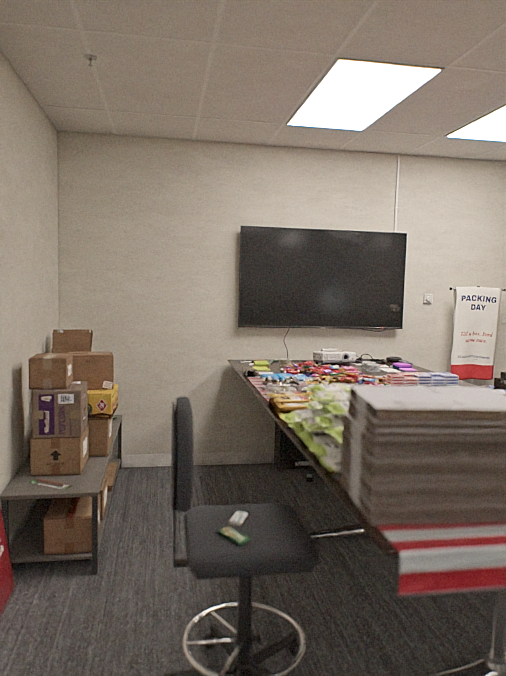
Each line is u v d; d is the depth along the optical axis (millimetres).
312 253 4601
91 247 4378
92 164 4320
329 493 4120
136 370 4529
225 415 4690
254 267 4532
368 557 3160
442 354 4969
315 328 4749
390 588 2840
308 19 2374
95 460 3363
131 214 4405
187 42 2634
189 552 1865
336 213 4683
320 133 4155
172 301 4524
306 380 3389
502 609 2088
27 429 3407
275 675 1880
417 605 2694
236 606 2291
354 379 3370
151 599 2687
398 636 2450
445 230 4861
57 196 4288
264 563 1817
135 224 4417
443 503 1491
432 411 1469
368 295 4718
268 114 3722
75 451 3090
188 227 4489
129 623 2494
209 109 3647
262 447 4771
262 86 3196
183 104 3558
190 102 3514
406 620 2570
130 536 3344
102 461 3348
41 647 2315
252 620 2540
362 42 2585
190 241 4502
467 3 2205
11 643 2335
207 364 4622
